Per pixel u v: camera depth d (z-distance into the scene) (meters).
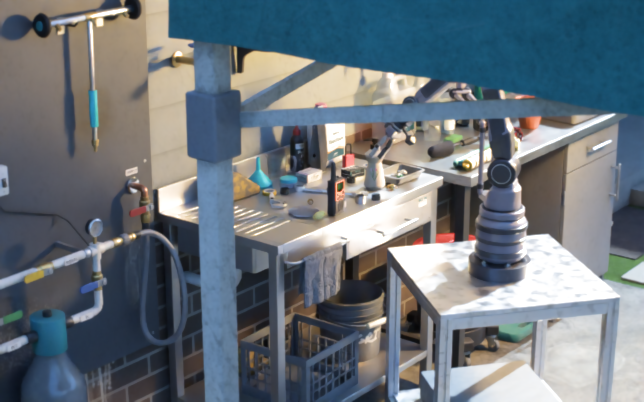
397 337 4.363
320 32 1.301
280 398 3.982
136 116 3.925
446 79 1.227
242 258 3.940
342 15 1.279
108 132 3.842
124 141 3.905
